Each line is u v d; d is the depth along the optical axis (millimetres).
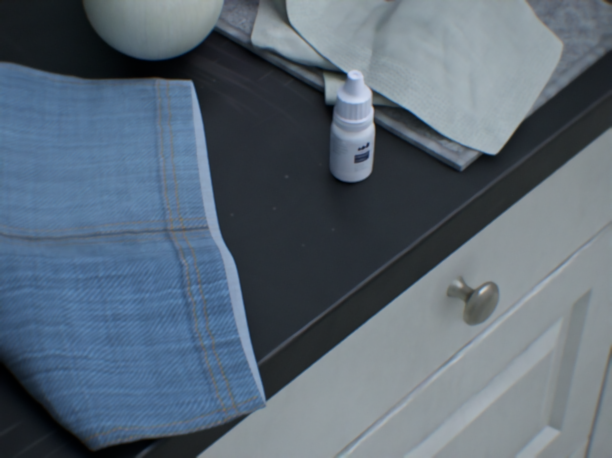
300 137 848
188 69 891
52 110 850
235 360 725
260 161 833
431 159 835
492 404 1082
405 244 787
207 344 732
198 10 851
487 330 1003
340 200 811
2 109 836
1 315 717
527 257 985
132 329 731
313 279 768
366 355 876
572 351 1162
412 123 851
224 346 731
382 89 846
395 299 867
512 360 1086
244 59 898
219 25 915
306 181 821
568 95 877
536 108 866
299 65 887
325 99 862
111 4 844
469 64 862
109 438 678
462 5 858
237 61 897
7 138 821
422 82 846
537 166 853
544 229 982
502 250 948
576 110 867
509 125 849
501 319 1010
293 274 770
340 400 882
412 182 821
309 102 870
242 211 804
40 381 695
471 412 1065
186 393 710
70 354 707
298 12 910
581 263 1067
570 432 1256
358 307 774
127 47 862
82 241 771
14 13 929
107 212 792
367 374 891
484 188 819
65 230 780
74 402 689
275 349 734
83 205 796
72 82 874
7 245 753
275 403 820
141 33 848
